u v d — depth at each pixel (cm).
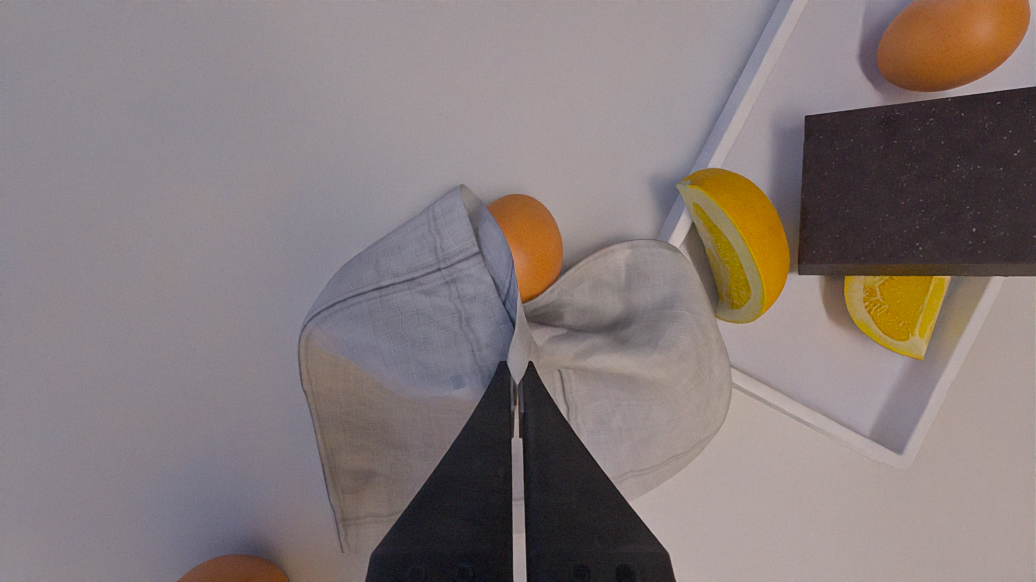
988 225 20.2
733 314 24.1
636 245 23.2
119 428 25.1
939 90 24.1
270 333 25.4
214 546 25.3
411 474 25.3
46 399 24.9
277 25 25.3
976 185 20.5
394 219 25.6
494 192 25.9
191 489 25.2
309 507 25.5
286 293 25.4
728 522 26.6
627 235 26.2
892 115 22.2
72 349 24.9
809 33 26.1
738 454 26.6
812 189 23.3
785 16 24.0
